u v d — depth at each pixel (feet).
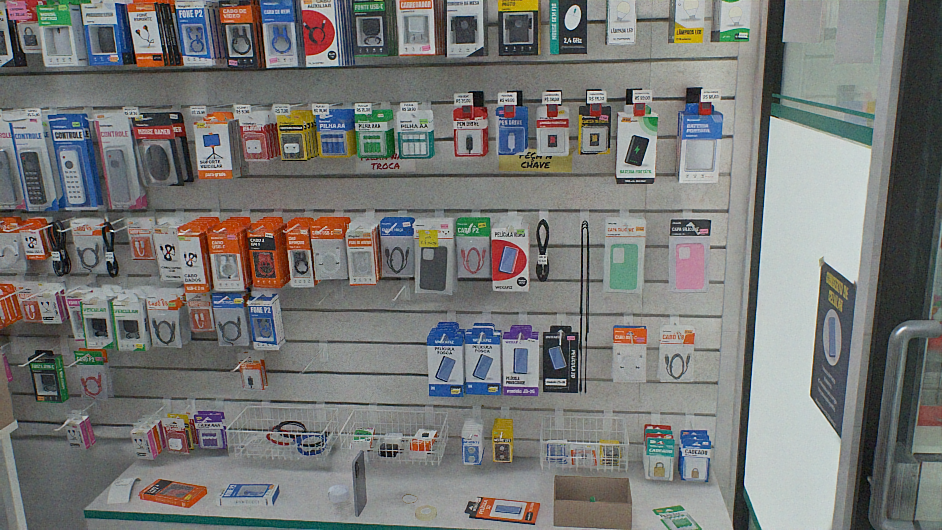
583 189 7.250
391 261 7.333
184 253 7.245
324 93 7.309
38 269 8.120
